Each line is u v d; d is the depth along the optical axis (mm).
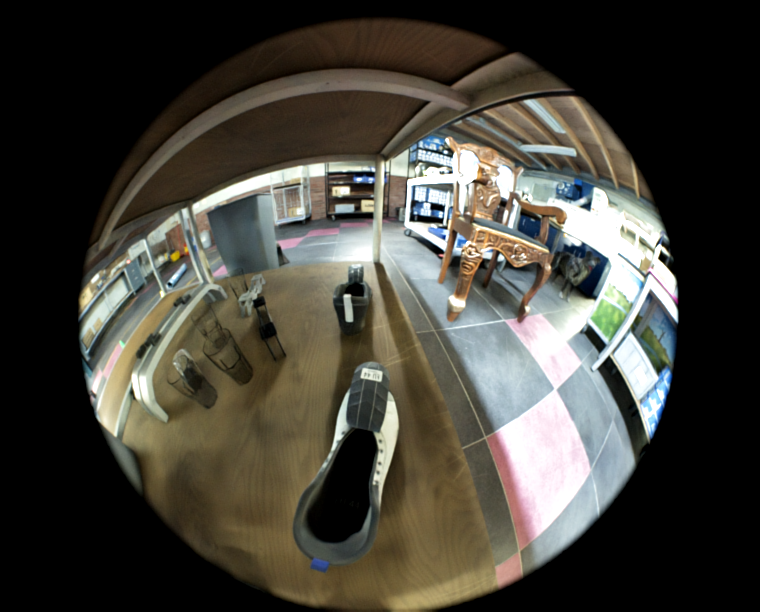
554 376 497
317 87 68
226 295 587
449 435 257
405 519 134
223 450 174
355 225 2722
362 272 542
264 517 97
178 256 2671
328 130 270
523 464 260
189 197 353
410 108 162
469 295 1007
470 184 498
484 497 218
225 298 578
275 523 95
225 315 497
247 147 224
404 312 548
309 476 188
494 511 169
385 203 3663
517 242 518
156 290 1120
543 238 549
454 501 151
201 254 590
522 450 300
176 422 158
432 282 1108
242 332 439
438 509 143
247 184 2604
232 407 256
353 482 175
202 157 136
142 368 121
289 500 142
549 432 311
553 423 331
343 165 2966
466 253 576
